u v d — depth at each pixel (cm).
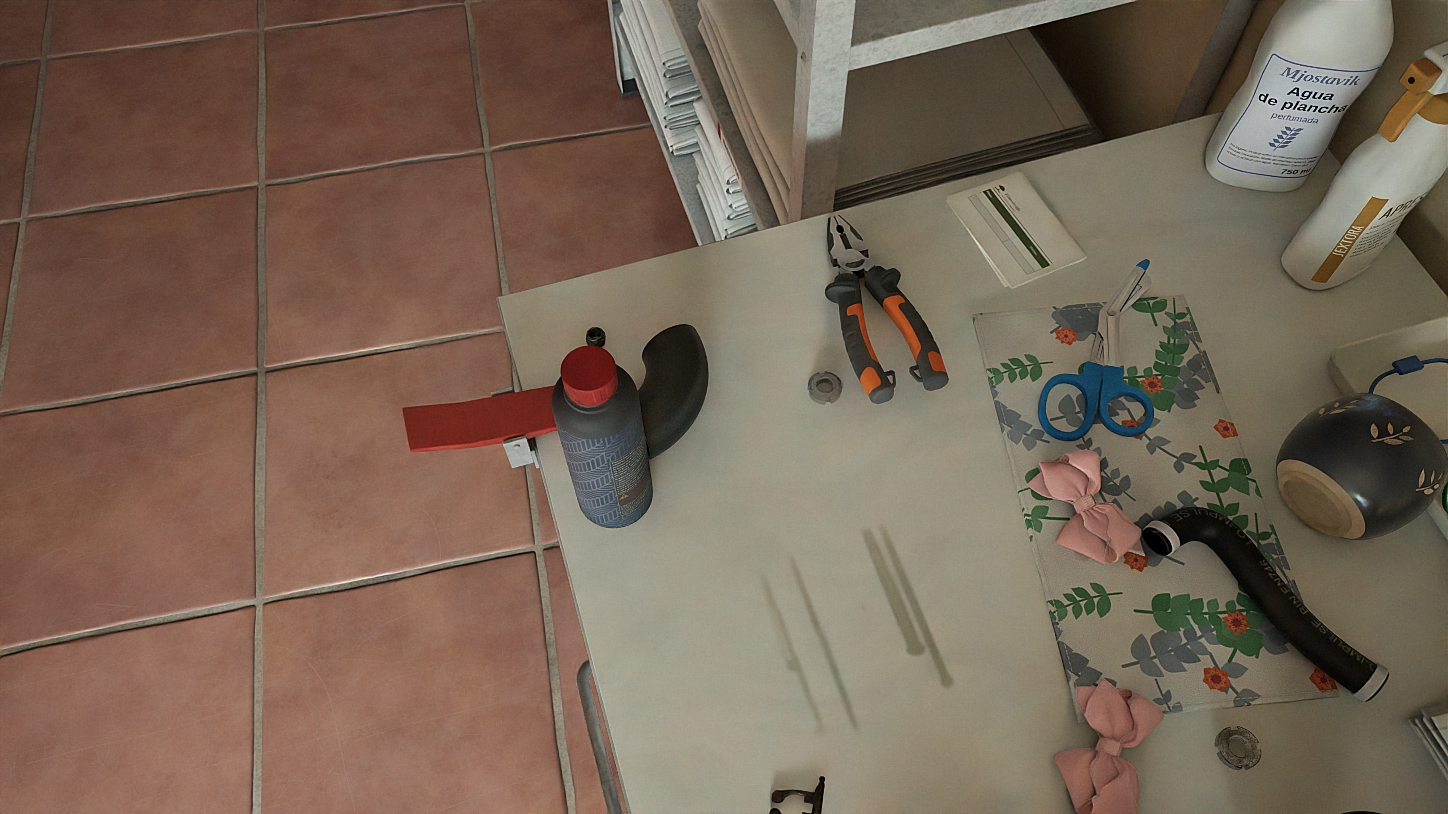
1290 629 76.1
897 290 90.9
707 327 91.9
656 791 73.4
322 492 180.5
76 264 204.3
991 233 96.1
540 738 160.4
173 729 161.8
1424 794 73.0
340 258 204.4
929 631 78.6
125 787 157.9
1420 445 75.1
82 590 172.7
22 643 168.7
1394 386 88.0
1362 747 74.5
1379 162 82.0
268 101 224.5
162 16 236.9
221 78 227.8
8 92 226.0
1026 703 76.0
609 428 70.3
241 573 173.7
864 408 87.8
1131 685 76.2
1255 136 93.4
